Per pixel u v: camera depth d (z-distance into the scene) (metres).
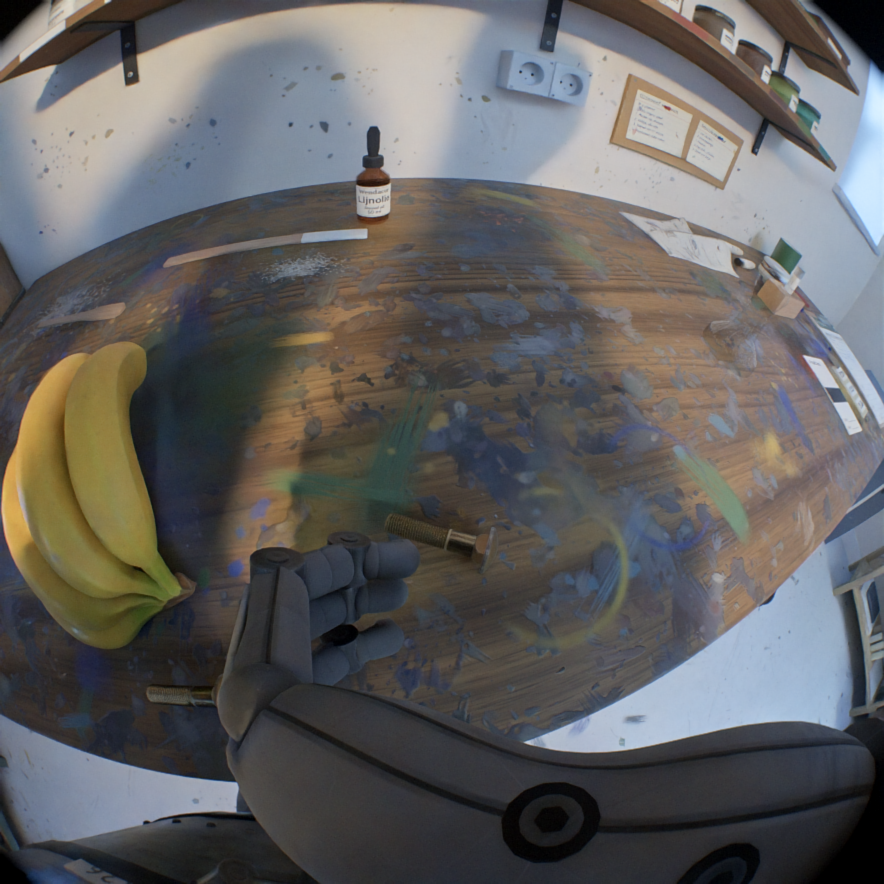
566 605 0.171
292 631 0.051
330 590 0.083
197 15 0.139
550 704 0.143
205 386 0.226
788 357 0.339
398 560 0.094
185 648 0.141
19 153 0.141
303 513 0.187
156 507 0.178
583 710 0.141
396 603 0.102
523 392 0.242
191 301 0.277
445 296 0.292
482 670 0.152
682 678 0.869
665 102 0.334
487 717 0.140
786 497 0.215
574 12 0.216
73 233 0.327
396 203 0.398
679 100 0.324
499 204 0.424
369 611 0.100
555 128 0.413
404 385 0.237
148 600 0.133
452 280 0.306
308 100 0.323
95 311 0.267
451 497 0.199
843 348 0.440
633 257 0.389
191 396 0.221
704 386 0.270
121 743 0.101
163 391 0.221
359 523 0.187
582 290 0.321
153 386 0.223
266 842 0.105
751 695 0.792
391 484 0.200
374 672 0.148
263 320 0.264
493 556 0.165
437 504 0.196
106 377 0.122
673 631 0.162
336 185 0.434
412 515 0.192
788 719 0.686
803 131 0.196
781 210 0.516
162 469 0.191
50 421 0.108
